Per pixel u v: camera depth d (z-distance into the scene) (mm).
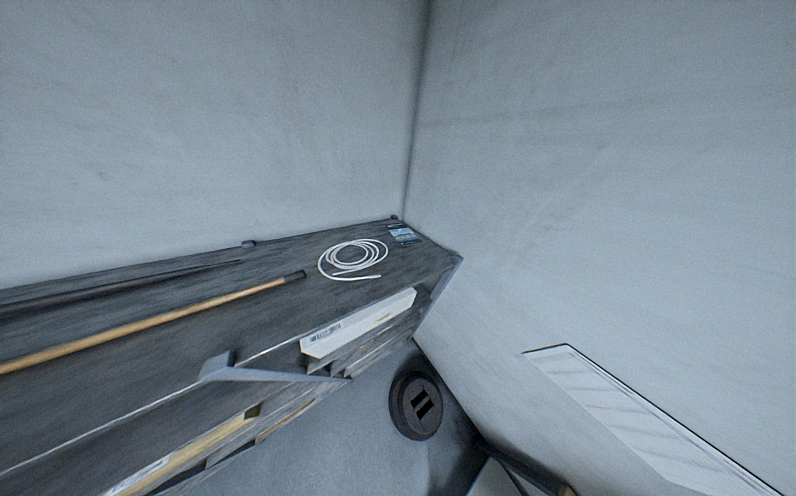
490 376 714
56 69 229
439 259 524
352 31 344
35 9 201
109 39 233
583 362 374
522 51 279
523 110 306
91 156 287
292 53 323
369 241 593
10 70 215
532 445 646
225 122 338
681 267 228
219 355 244
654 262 245
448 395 1252
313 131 423
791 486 219
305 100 377
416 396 1117
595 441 424
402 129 541
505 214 404
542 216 341
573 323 366
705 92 177
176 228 413
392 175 645
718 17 161
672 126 198
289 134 403
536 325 443
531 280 410
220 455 695
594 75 230
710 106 177
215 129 338
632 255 260
